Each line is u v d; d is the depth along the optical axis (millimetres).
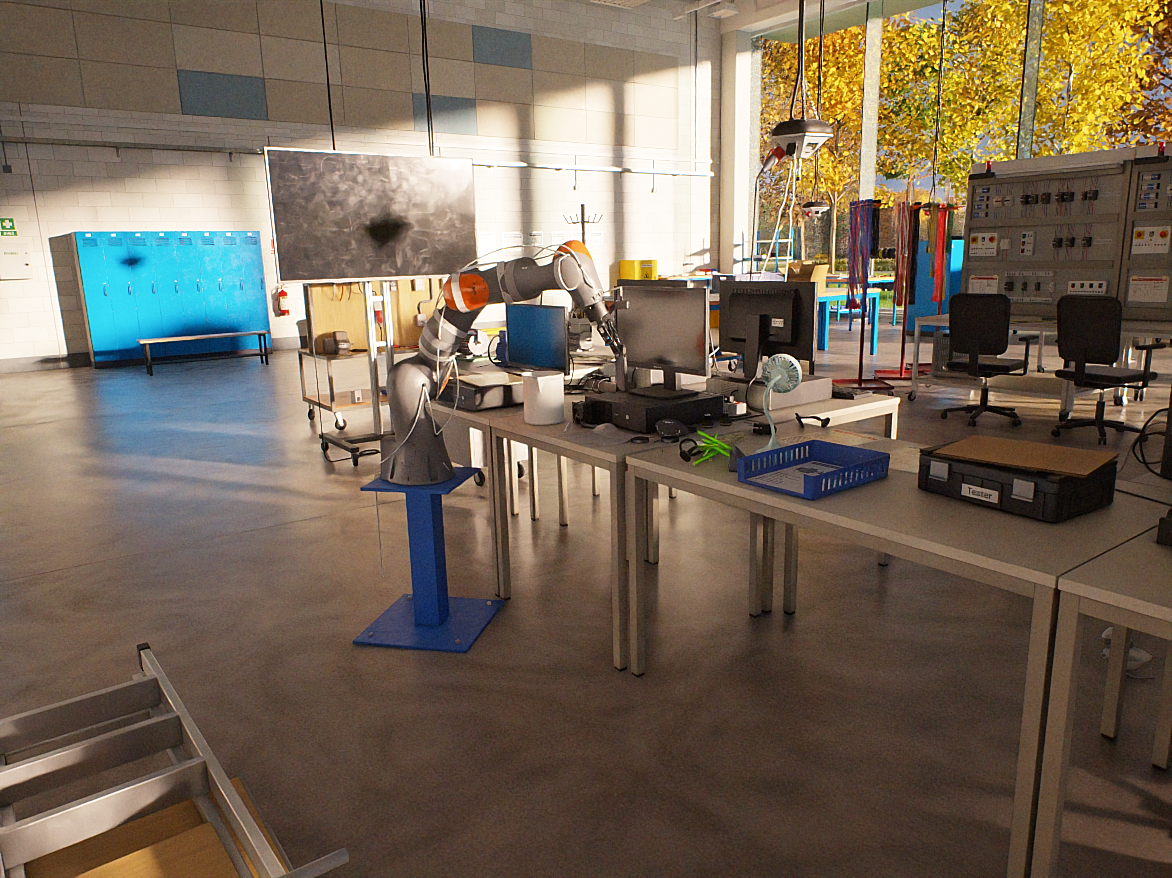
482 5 14395
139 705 2157
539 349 3818
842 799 2097
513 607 3297
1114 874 1825
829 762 2249
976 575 1698
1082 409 6918
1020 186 7163
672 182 17557
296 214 5242
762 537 3088
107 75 11306
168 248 11669
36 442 6675
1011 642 2901
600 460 2670
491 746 2363
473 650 2944
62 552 4071
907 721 2434
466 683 2717
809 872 1854
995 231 7393
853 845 1934
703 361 2884
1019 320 6822
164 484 5290
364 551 3976
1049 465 1893
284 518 4522
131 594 3527
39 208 11122
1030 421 6503
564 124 15717
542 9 15094
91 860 1677
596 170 16359
